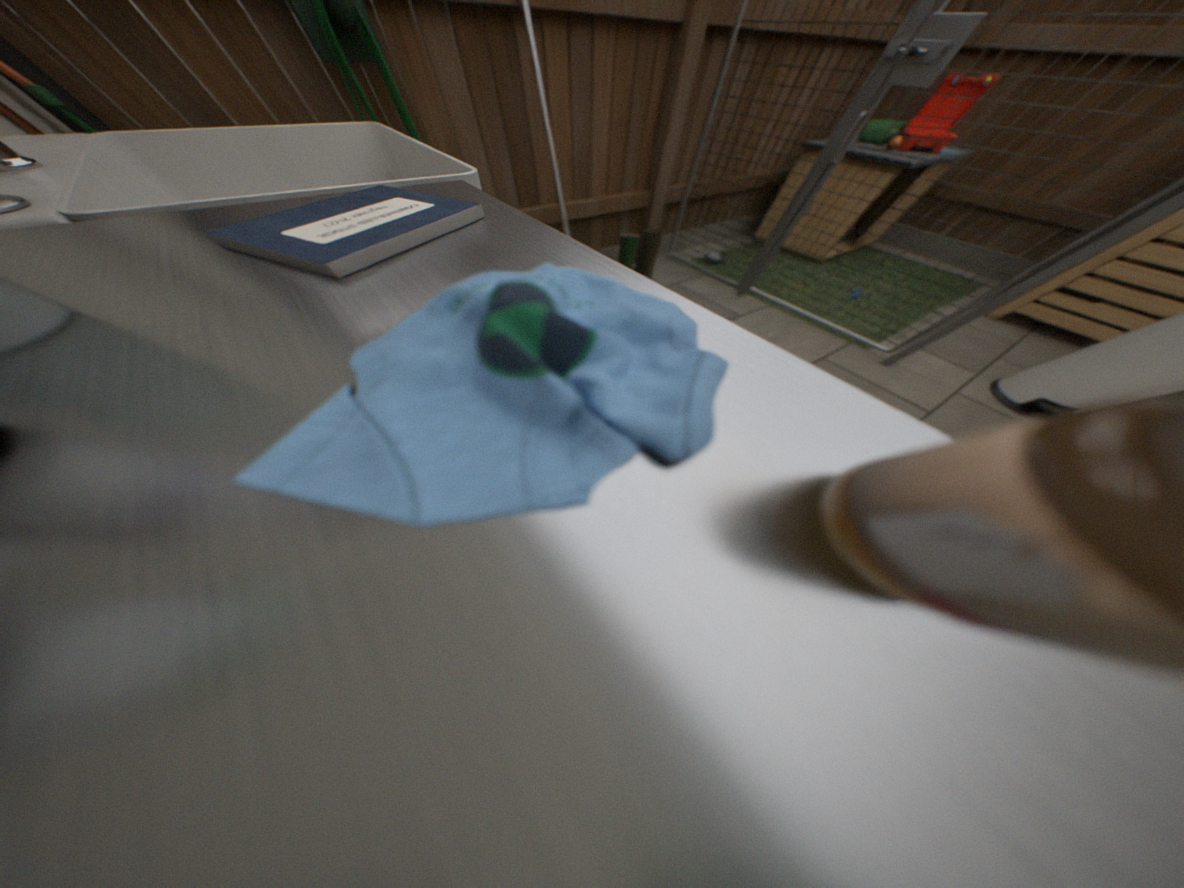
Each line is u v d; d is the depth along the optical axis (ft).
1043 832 0.242
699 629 0.317
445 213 0.894
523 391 0.432
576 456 0.437
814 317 5.010
